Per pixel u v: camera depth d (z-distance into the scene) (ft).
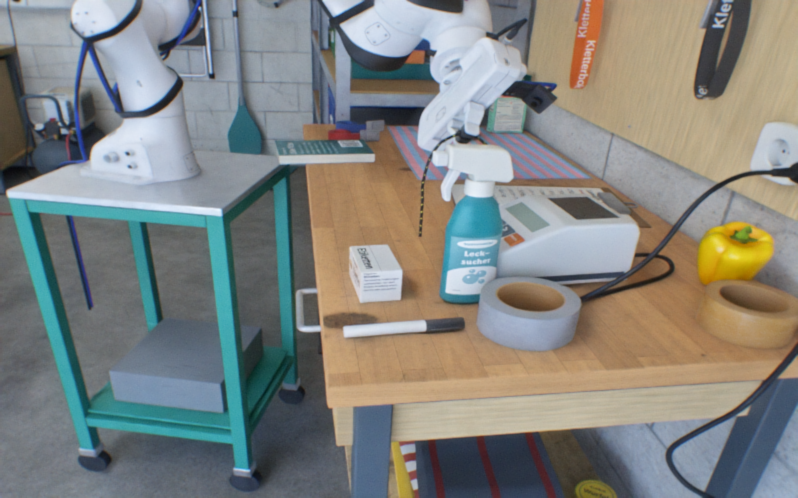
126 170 4.036
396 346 2.252
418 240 3.191
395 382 2.051
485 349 2.260
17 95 11.544
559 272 2.704
